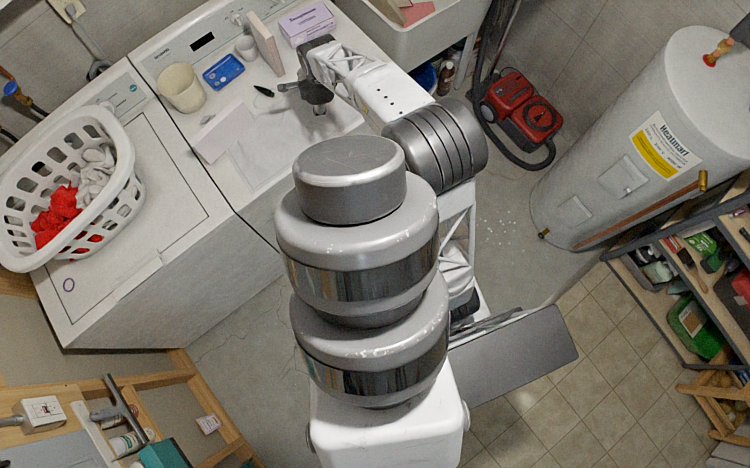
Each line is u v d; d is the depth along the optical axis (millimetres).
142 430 1126
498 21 1905
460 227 2110
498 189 2156
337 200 224
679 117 971
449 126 508
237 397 1926
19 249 969
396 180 233
